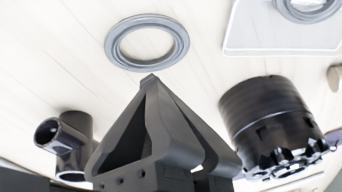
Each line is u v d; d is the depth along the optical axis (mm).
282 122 201
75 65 196
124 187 98
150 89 147
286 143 189
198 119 138
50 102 227
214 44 199
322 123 350
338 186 714
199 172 115
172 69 216
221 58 213
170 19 169
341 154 518
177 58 197
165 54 201
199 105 264
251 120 215
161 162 95
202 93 248
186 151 99
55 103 229
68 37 173
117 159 124
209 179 110
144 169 95
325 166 574
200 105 264
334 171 657
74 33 171
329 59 231
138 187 93
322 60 231
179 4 164
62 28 165
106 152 121
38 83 205
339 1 145
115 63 192
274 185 616
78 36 174
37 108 231
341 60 235
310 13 158
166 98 135
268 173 212
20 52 175
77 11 157
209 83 237
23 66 186
